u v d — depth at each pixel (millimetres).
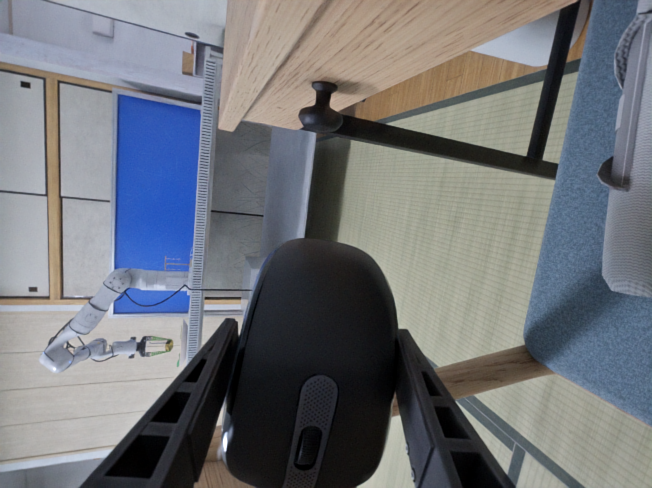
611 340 255
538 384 740
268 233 2555
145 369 3055
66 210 2612
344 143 1854
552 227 303
